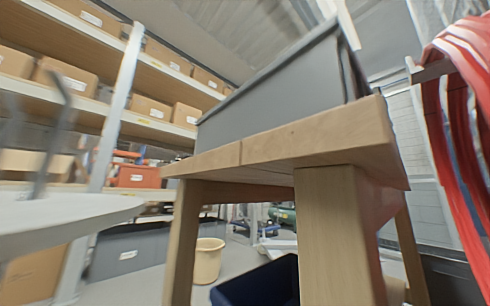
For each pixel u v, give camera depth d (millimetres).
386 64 2430
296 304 571
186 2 2670
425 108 562
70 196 215
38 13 1055
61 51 1441
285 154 132
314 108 139
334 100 126
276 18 2941
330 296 129
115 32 1354
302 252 153
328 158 122
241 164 176
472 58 215
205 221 2167
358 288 117
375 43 2601
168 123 1489
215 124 289
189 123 1700
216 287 403
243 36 3308
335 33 137
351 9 2724
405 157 2074
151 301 947
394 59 2365
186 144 2142
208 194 496
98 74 1723
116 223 106
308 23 2530
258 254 1705
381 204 273
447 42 263
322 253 139
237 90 239
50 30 1246
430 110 560
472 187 537
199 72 1913
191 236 414
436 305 741
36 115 1387
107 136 1159
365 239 123
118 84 1262
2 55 931
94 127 1633
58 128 173
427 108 561
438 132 583
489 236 475
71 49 1415
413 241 741
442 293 735
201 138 328
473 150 548
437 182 1545
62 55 1485
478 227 1659
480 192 524
